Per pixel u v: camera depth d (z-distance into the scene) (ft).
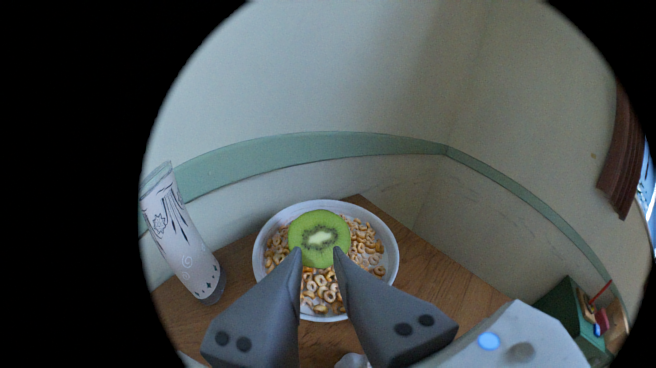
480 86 1.605
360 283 0.173
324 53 0.408
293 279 0.175
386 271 0.530
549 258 1.731
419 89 1.102
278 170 0.641
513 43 0.795
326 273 0.428
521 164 1.725
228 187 0.418
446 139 2.244
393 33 0.523
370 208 1.075
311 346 0.330
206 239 0.351
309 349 0.318
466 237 2.704
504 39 0.839
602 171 0.651
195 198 0.233
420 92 1.138
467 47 1.064
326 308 0.344
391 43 0.587
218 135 0.260
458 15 0.541
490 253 2.483
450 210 2.738
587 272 1.117
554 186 1.456
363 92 0.761
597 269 0.899
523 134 1.536
